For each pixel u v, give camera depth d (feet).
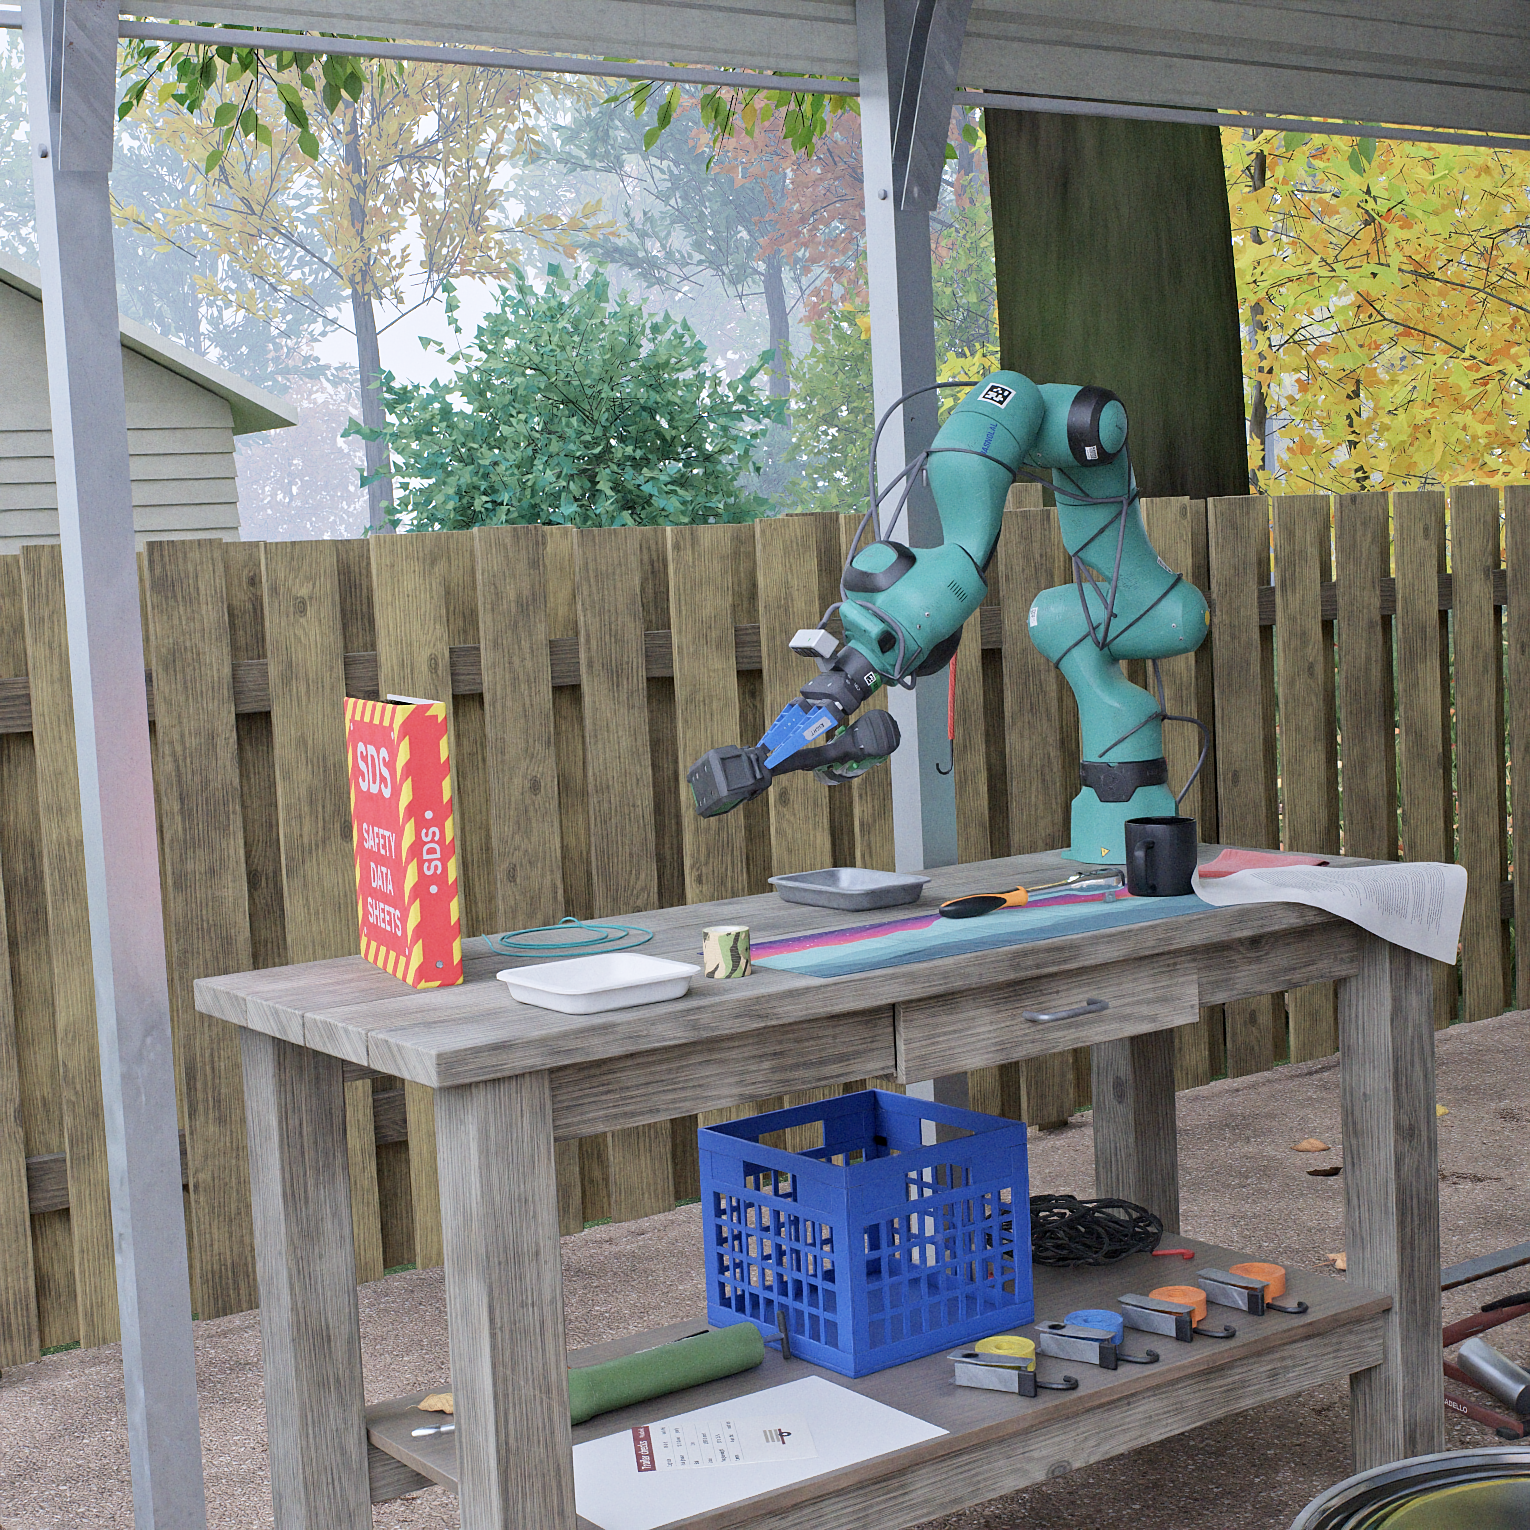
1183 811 18.114
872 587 9.594
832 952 9.049
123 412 9.056
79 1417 12.711
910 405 11.194
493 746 14.735
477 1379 7.900
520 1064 7.783
